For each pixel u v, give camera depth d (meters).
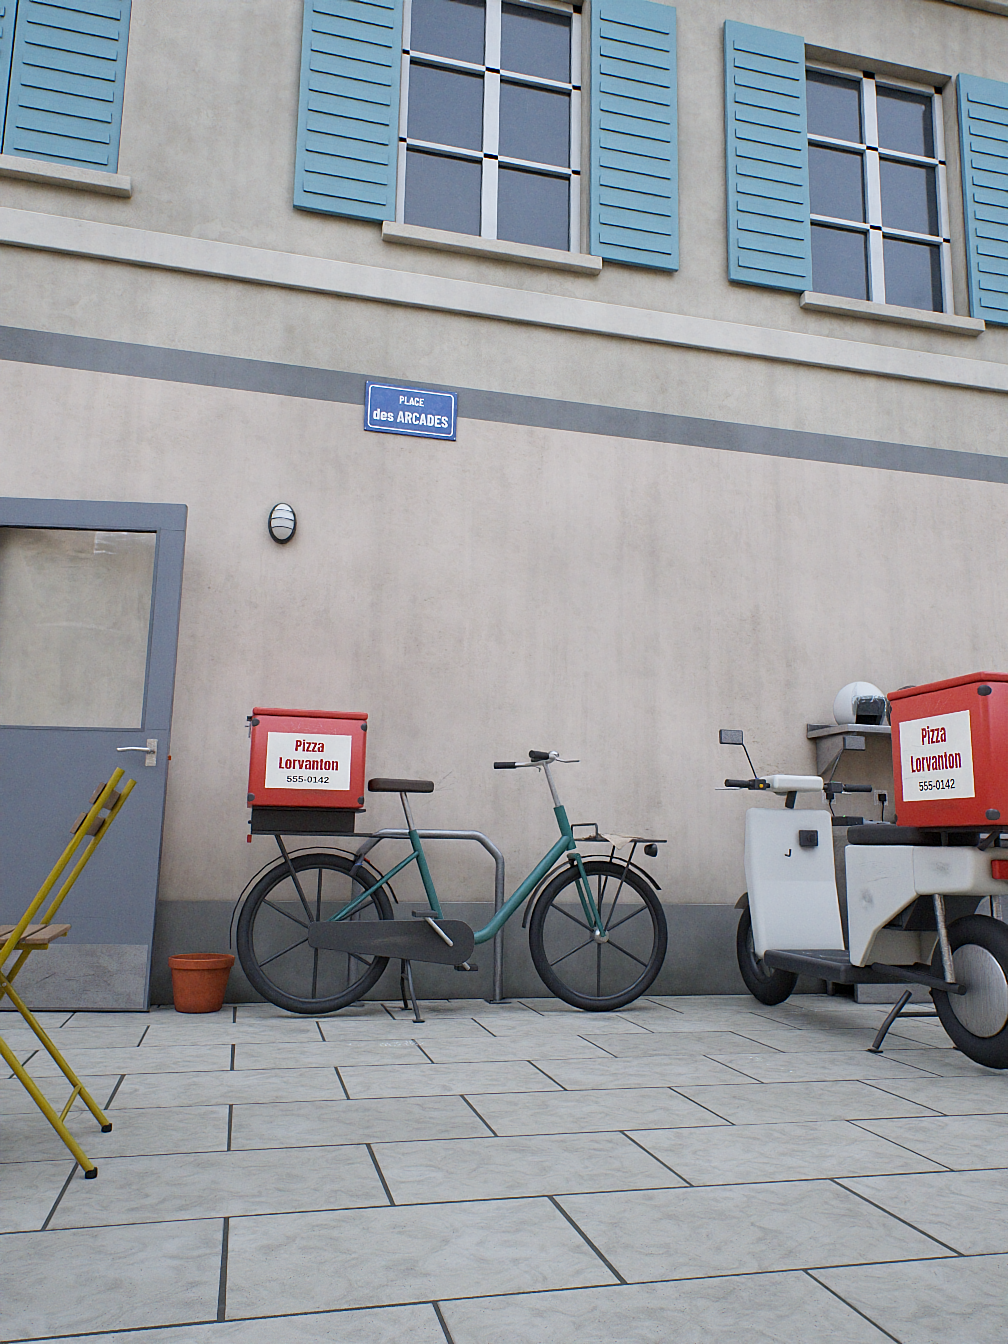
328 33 5.029
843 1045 3.554
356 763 3.878
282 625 4.536
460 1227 1.774
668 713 4.927
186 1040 3.404
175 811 4.295
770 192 5.526
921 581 5.413
